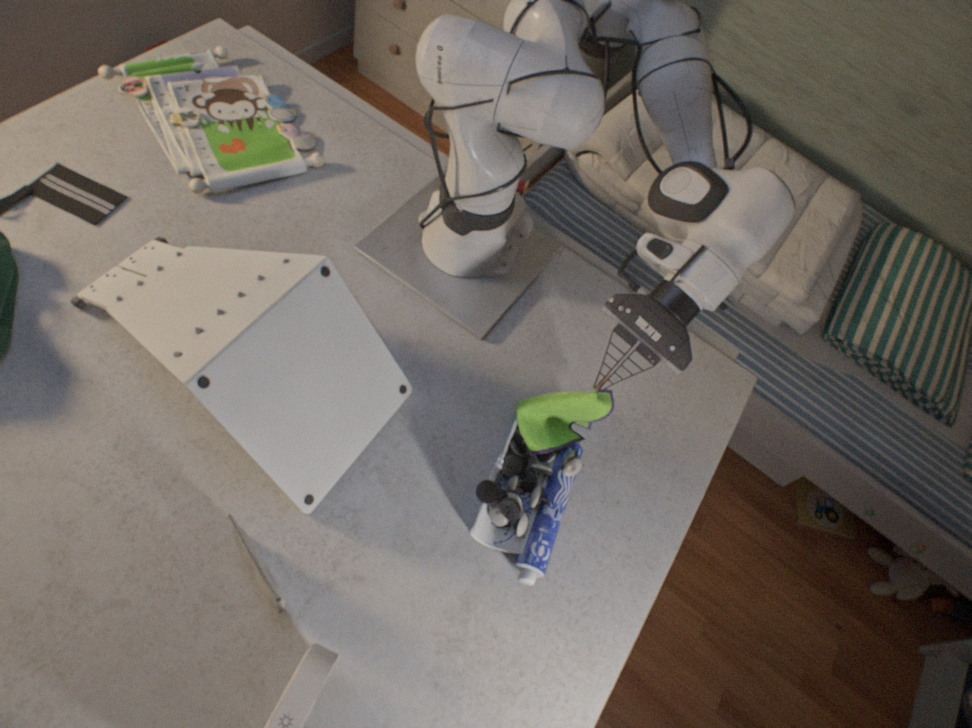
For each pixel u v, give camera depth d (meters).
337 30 2.411
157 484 0.782
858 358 1.605
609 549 0.877
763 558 1.771
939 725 1.545
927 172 1.855
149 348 0.731
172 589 0.727
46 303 0.867
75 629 0.683
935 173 1.844
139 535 0.748
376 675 0.731
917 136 1.809
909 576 1.740
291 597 0.753
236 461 0.820
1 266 0.846
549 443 0.887
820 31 1.784
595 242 1.610
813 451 1.575
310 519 0.804
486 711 0.739
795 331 1.618
